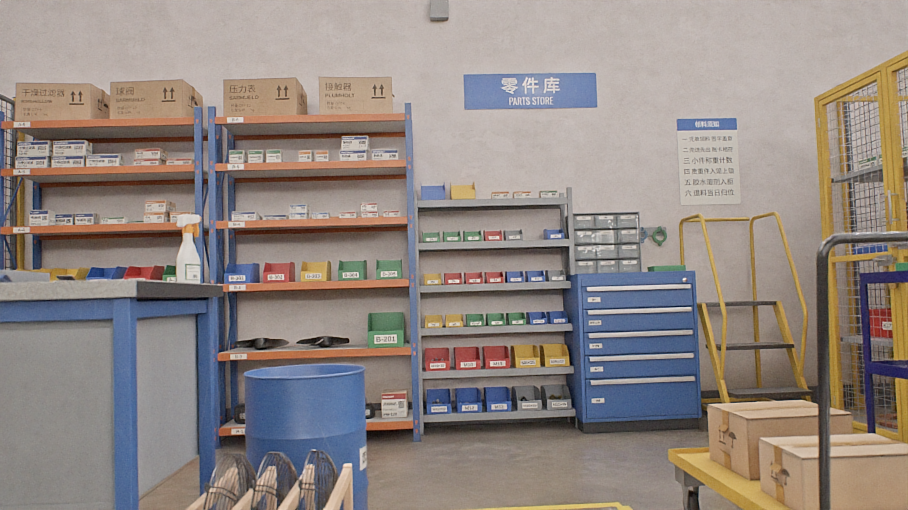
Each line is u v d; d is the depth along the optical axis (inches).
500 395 177.84
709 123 186.21
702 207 185.06
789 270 185.34
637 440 153.49
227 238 178.62
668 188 184.88
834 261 148.55
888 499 73.07
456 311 180.50
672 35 187.09
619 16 186.65
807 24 189.12
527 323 174.45
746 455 88.07
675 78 186.52
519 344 180.85
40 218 161.01
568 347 175.65
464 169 182.49
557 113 184.46
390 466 136.73
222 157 178.27
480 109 183.52
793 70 188.25
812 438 81.94
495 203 171.06
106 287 62.30
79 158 163.65
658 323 163.76
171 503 115.20
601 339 162.92
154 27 180.48
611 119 185.09
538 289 181.82
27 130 165.59
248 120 161.71
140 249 177.42
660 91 186.13
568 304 174.27
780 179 186.50
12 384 64.31
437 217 181.51
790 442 80.33
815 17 189.34
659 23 187.09
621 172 184.48
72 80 178.76
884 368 96.96
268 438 87.47
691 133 185.83
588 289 162.02
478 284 169.84
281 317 178.26
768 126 187.09
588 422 161.84
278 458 72.58
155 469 72.65
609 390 162.40
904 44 190.20
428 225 181.29
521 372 169.25
